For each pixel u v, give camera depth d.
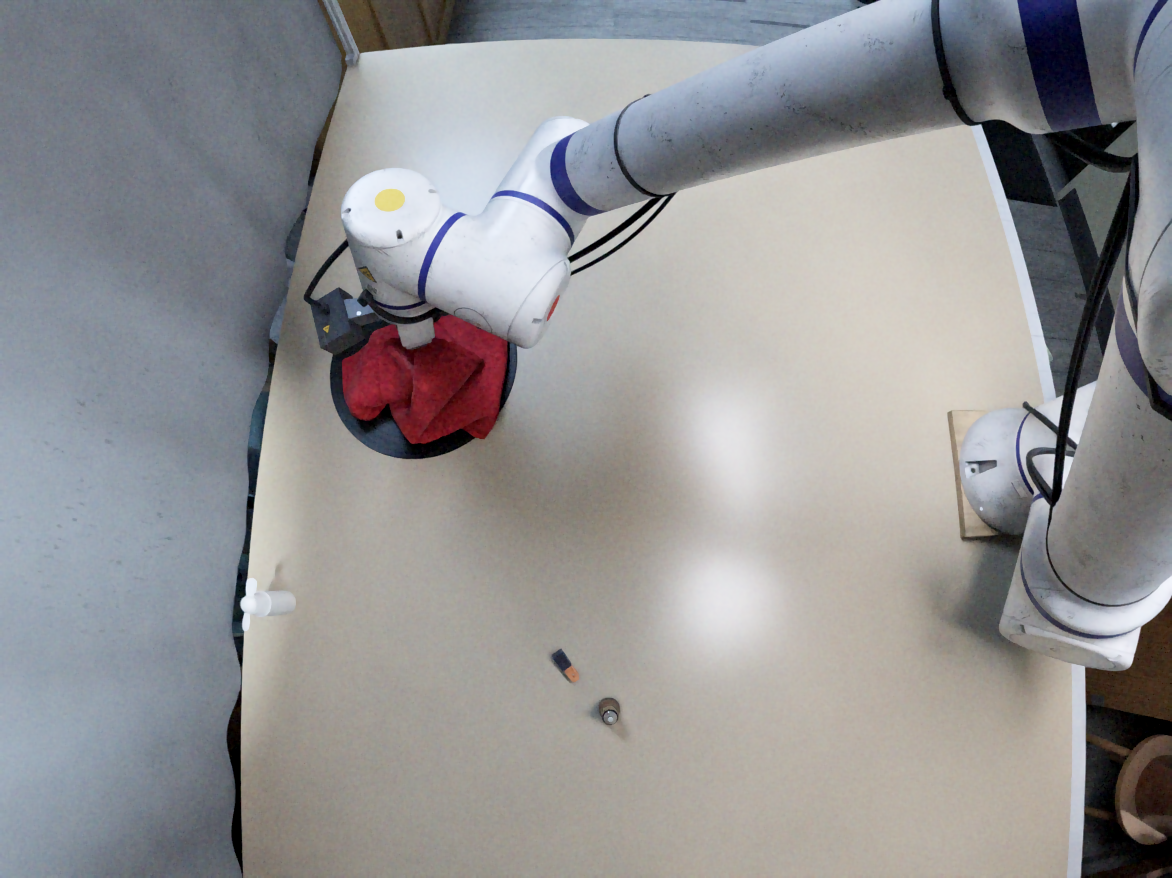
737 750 0.719
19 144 0.381
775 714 0.730
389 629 0.769
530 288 0.522
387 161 0.961
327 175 0.959
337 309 0.650
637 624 0.765
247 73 0.721
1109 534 0.307
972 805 0.681
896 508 0.794
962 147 0.956
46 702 0.415
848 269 0.889
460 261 0.521
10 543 0.407
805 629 0.757
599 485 0.813
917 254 0.896
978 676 0.728
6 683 0.378
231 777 0.708
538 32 2.161
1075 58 0.194
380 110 0.994
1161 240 0.131
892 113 0.289
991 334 0.858
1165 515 0.243
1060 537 0.402
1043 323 1.799
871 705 0.727
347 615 0.774
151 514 0.600
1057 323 1.799
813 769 0.708
